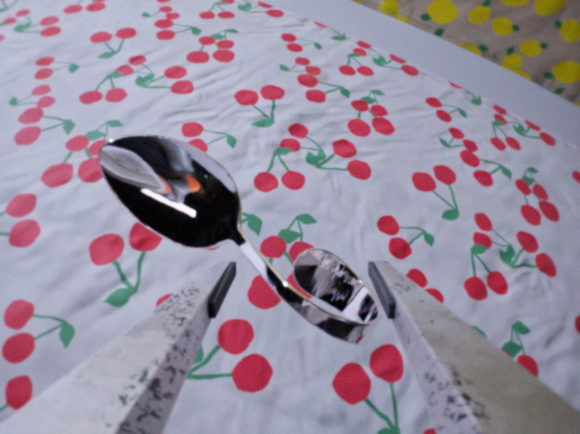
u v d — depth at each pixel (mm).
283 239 264
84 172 269
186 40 382
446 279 267
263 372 212
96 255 235
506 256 288
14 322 202
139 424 52
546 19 396
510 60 456
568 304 271
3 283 213
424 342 69
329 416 204
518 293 270
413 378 223
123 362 62
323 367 219
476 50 469
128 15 395
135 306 221
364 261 265
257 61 378
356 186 303
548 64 434
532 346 246
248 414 198
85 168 271
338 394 211
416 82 404
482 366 59
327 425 201
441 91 403
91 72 332
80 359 198
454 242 287
